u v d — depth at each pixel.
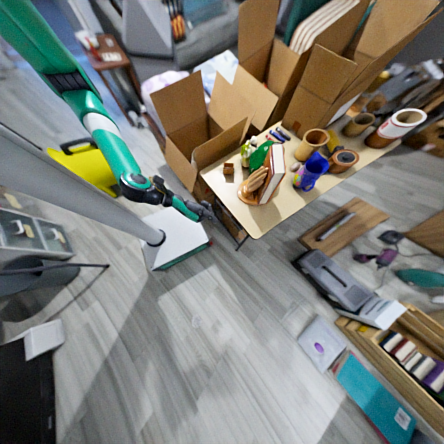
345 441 1.003
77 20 1.736
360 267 1.320
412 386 0.938
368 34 0.784
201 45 1.854
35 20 0.373
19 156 0.387
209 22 1.838
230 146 0.879
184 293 1.229
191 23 1.784
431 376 0.925
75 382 1.083
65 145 1.210
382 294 1.253
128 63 1.596
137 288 1.251
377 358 1.020
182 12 1.812
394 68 1.956
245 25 0.901
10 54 2.251
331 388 1.061
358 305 1.059
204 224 1.469
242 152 0.723
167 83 1.020
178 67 1.557
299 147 0.791
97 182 1.364
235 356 1.092
